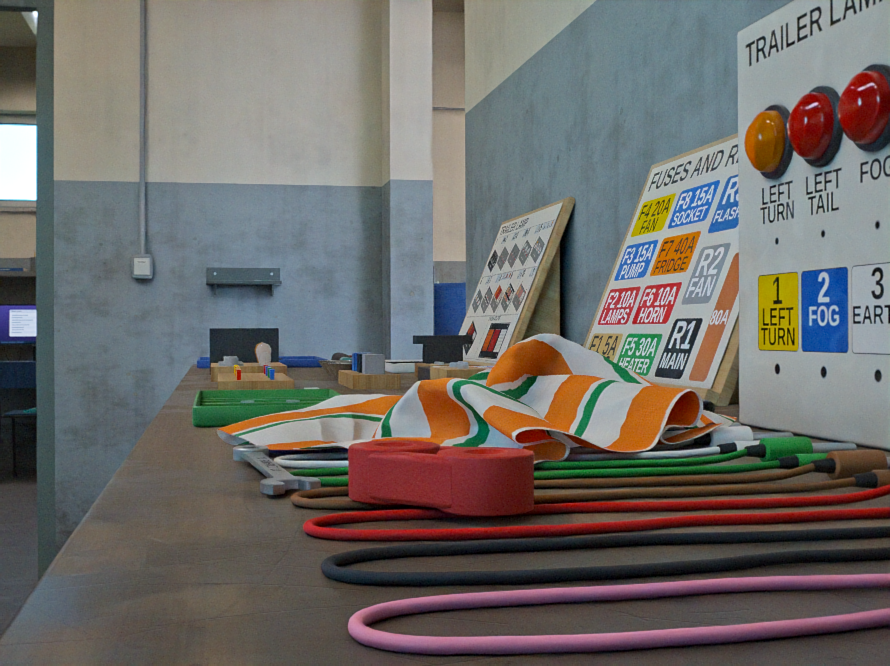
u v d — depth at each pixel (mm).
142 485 532
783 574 333
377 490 445
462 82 8579
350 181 4095
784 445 606
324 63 4076
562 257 1979
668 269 1326
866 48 679
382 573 321
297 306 4058
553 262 1926
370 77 4110
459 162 8575
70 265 3902
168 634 270
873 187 673
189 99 3982
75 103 3905
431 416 662
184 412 1013
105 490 516
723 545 379
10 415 7395
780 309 786
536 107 2134
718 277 1178
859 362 689
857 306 691
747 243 835
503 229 2303
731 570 340
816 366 739
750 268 831
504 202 2374
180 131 3976
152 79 3956
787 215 776
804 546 376
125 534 404
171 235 3970
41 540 3882
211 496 497
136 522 429
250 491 512
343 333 4090
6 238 7926
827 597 304
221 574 337
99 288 3921
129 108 3941
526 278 1961
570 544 372
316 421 700
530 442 593
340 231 4088
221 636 268
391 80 3923
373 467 446
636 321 1361
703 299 1194
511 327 1929
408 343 3935
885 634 266
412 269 3938
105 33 3924
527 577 322
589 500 477
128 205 3941
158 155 3961
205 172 3993
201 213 3990
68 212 3900
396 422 672
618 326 1415
